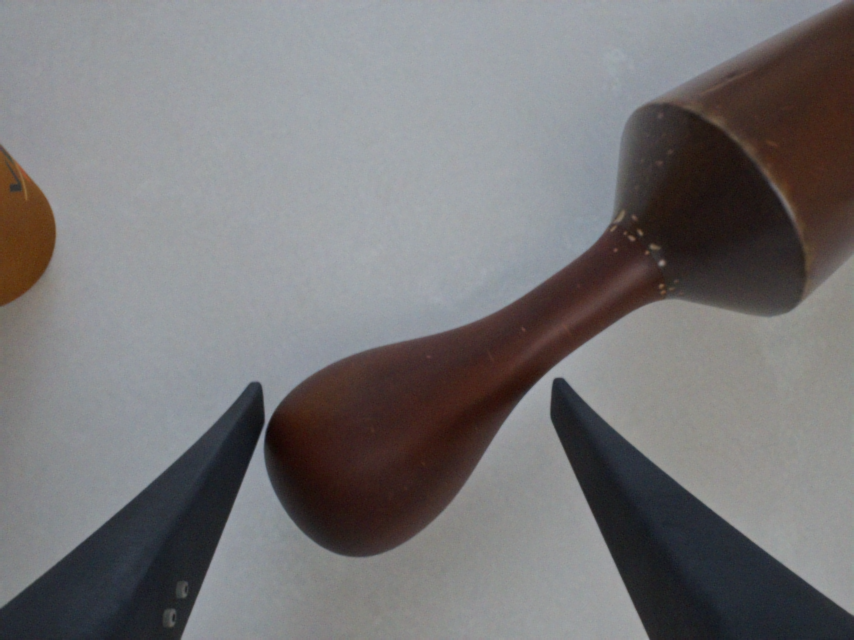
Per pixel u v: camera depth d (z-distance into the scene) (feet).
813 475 0.739
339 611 0.673
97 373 0.682
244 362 0.697
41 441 0.668
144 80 0.728
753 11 0.812
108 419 0.677
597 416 0.522
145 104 0.725
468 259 0.736
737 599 0.309
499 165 0.754
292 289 0.713
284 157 0.732
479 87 0.765
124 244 0.702
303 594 0.671
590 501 0.492
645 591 0.382
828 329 0.765
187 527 0.389
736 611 0.303
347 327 0.713
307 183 0.730
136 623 0.314
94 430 0.674
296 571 0.674
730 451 0.734
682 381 0.740
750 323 0.757
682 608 0.332
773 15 0.814
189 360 0.692
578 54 0.782
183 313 0.698
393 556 0.685
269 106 0.738
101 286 0.694
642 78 0.786
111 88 0.724
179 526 0.380
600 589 0.700
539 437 0.716
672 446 0.729
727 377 0.745
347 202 0.731
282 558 0.674
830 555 0.729
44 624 0.290
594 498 0.481
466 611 0.684
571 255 0.748
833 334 0.764
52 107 0.715
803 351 0.758
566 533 0.705
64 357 0.681
